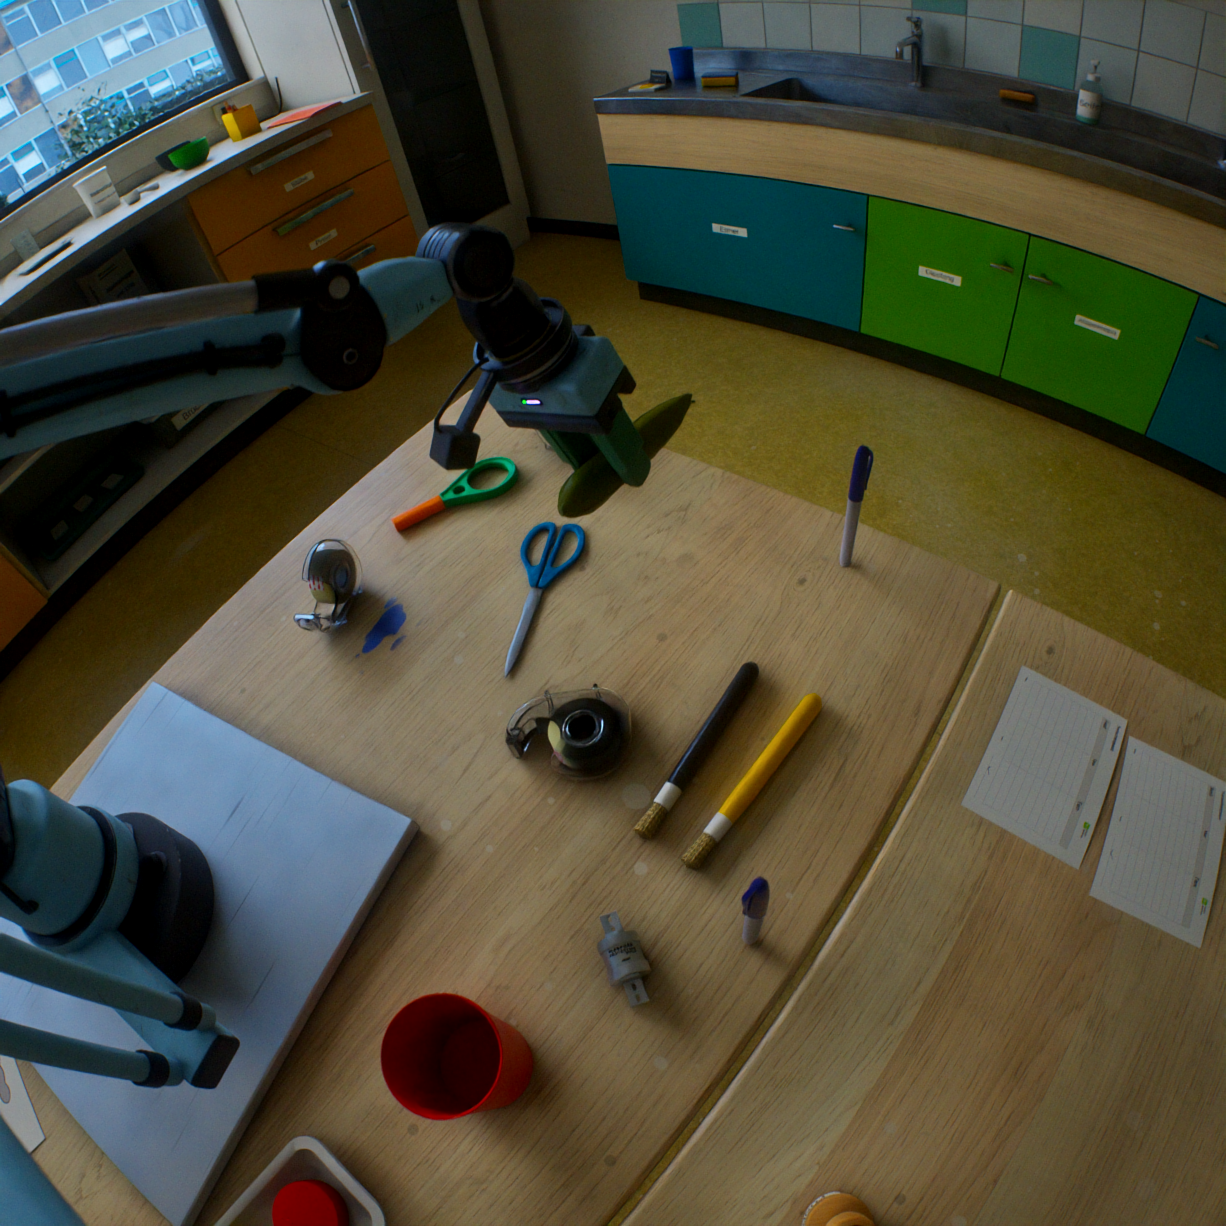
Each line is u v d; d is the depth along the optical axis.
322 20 1.523
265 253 1.746
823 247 1.539
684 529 0.669
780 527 0.649
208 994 0.467
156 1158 0.393
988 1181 0.320
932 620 0.559
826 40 1.405
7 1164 0.085
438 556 0.711
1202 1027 0.329
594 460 0.529
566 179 2.381
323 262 0.281
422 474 0.799
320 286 0.284
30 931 0.409
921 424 1.569
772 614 0.593
